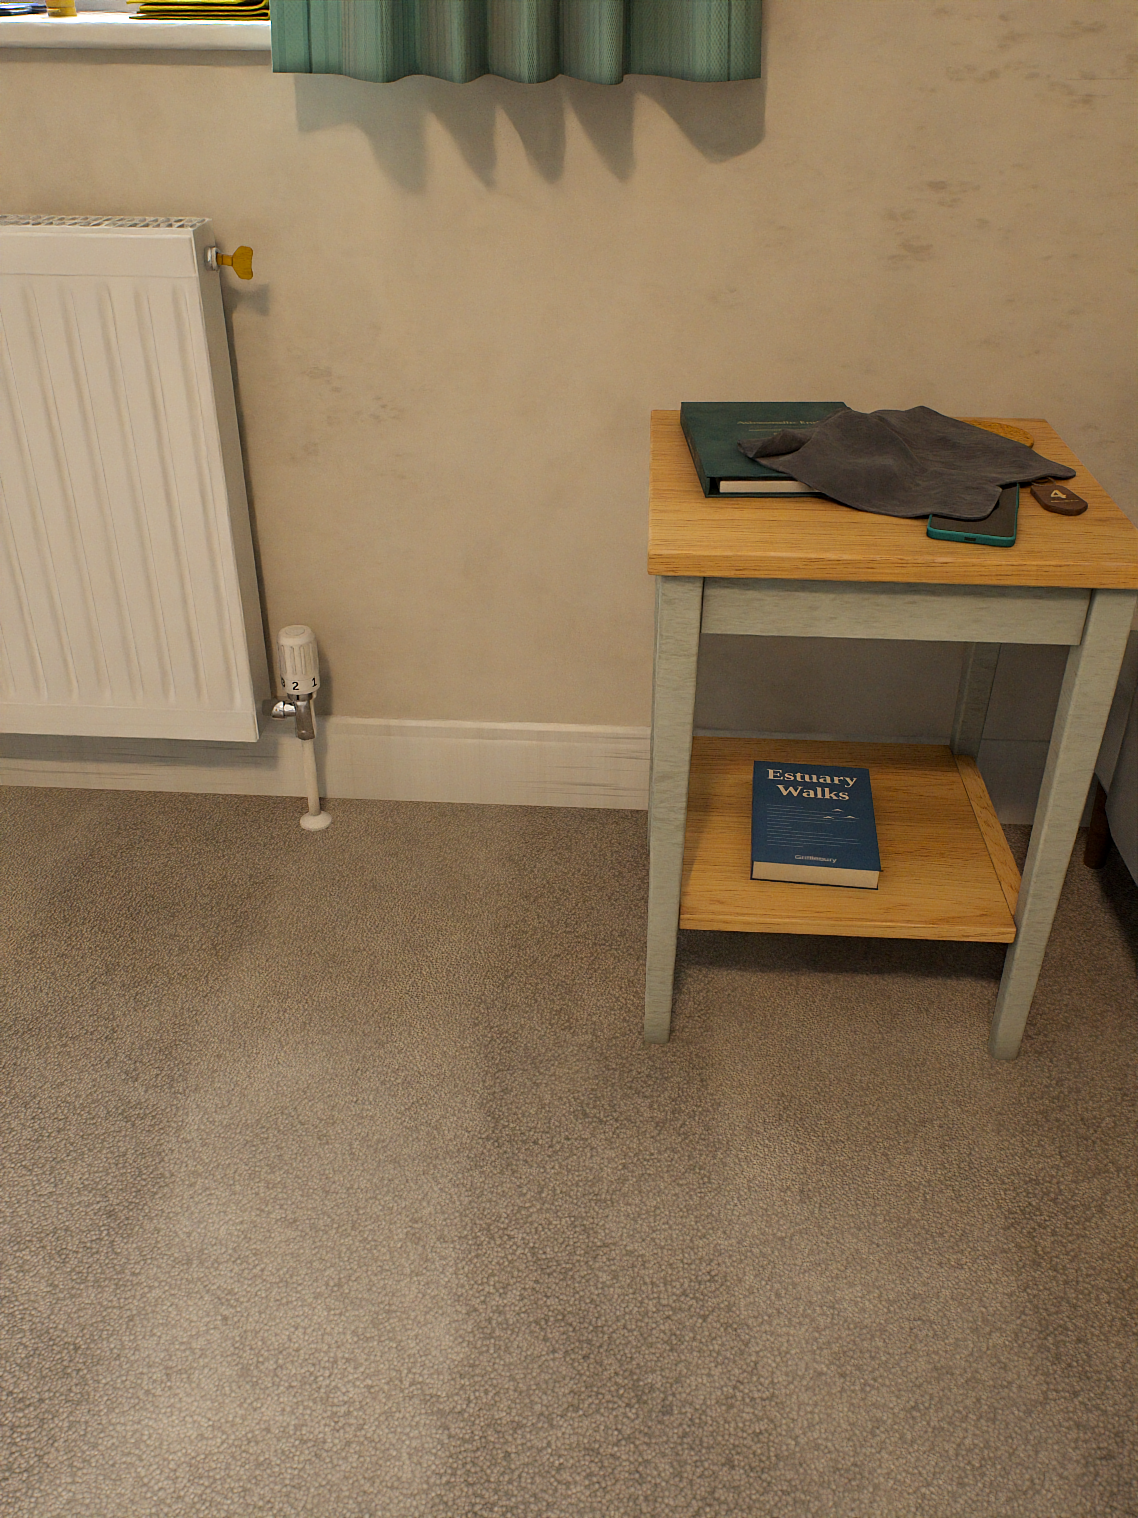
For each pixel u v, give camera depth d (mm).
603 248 1426
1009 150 1353
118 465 1468
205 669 1595
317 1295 1129
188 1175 1239
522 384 1507
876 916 1308
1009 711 1683
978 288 1424
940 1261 1162
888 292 1432
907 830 1438
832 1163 1256
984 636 1134
